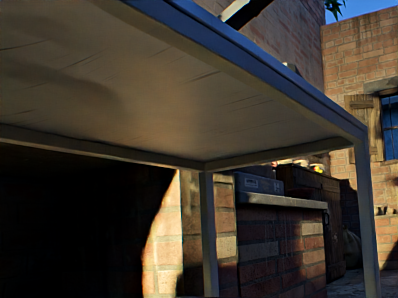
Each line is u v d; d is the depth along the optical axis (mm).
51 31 295
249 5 567
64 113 462
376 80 3901
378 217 3294
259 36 2790
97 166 1070
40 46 316
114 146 637
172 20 266
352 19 4030
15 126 507
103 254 1092
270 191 1636
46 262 1183
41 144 524
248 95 471
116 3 229
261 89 400
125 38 305
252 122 583
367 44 3957
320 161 3777
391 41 3858
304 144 736
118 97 431
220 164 833
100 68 353
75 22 282
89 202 1131
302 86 459
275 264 1515
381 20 3911
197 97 463
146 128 566
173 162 767
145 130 575
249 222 1361
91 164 1035
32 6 272
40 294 1162
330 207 2826
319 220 2021
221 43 321
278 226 1566
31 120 484
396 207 3761
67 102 428
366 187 672
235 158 814
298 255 1726
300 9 3655
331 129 576
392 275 2880
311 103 481
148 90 424
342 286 2512
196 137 644
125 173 1069
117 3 229
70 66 346
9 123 497
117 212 1076
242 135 653
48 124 499
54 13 275
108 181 1096
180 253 976
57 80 373
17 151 851
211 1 2217
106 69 357
